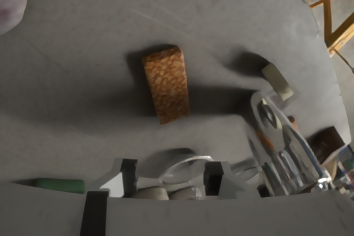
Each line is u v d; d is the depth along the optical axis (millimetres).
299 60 361
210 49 285
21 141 291
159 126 373
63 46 215
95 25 211
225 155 548
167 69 267
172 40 257
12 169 331
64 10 187
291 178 289
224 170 151
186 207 108
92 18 204
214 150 506
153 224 98
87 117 304
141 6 213
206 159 471
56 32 200
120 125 340
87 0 188
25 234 80
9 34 179
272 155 316
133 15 218
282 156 307
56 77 239
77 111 290
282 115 351
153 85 280
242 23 267
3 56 192
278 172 304
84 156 369
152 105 330
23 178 360
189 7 230
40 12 178
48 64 223
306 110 523
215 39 275
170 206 108
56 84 246
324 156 704
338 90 511
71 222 93
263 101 367
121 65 260
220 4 238
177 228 96
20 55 201
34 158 329
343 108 627
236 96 379
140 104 320
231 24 264
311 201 110
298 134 327
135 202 109
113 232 91
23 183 372
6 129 264
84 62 239
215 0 232
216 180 149
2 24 137
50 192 108
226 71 325
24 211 92
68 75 244
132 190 150
